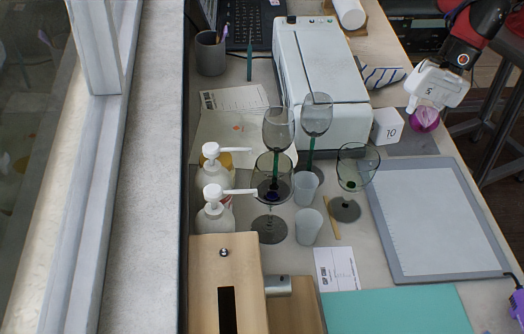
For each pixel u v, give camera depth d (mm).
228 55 1440
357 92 1110
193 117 1243
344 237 998
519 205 2073
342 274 937
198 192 923
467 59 1094
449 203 1056
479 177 1937
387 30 1565
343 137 1101
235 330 672
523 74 1621
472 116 2475
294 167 1131
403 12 1830
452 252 968
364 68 1394
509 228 1987
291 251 971
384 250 971
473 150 2301
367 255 969
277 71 1340
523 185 2154
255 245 771
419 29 1883
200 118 1236
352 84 1130
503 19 1090
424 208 1045
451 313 884
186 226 1278
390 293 909
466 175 1129
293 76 1145
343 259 960
